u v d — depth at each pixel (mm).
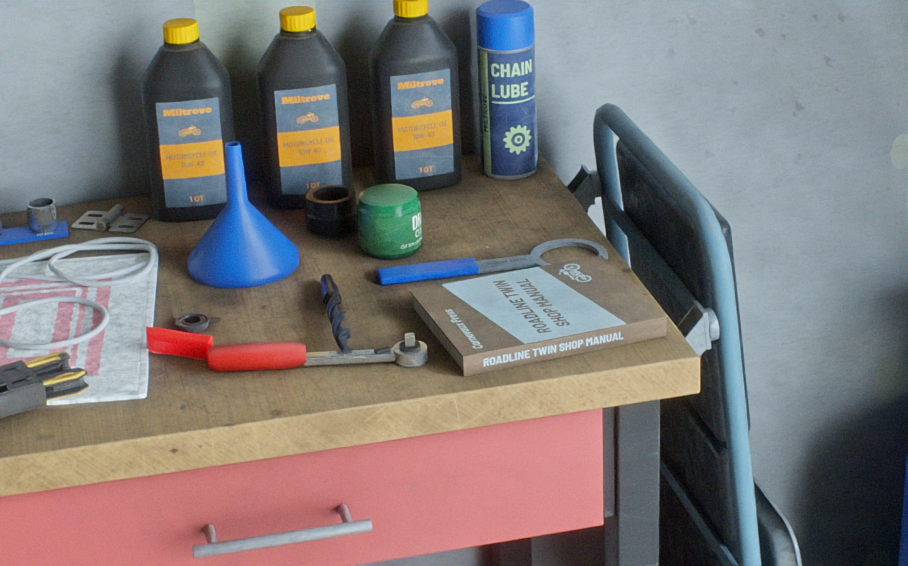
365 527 1871
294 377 1915
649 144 2190
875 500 2799
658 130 2486
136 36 2281
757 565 2177
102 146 2323
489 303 1996
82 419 1852
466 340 1923
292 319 2031
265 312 2048
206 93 2211
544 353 1923
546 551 2698
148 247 2172
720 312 2037
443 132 2301
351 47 2348
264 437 1844
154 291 2094
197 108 2215
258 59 2326
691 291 2139
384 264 2145
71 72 2279
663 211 2173
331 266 2145
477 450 1918
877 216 2612
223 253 2109
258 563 1911
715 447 2204
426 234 2213
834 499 2780
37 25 2247
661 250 2222
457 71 2290
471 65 2393
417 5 2242
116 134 2322
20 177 2314
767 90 2500
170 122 2218
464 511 1942
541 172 2367
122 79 2297
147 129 2231
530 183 2337
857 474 2772
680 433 2333
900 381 2726
